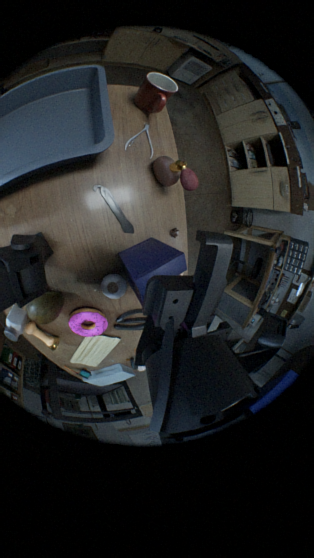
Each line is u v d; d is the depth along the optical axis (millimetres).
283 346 659
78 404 533
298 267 703
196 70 529
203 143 1167
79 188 224
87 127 193
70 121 174
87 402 624
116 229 269
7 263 78
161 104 170
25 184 175
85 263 258
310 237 636
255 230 1574
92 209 242
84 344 284
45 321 171
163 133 260
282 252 1130
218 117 1015
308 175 468
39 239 188
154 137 254
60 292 245
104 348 316
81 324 260
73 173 212
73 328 238
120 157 239
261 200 986
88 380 284
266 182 860
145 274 177
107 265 277
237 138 957
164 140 265
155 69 654
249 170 1007
